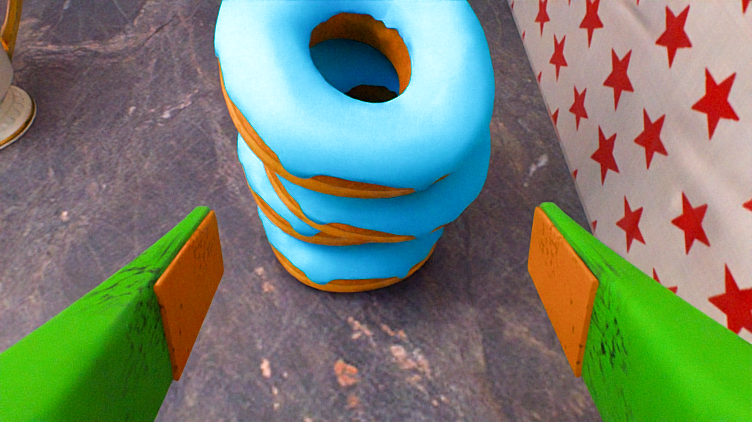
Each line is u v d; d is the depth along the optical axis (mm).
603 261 98
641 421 79
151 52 384
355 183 165
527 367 251
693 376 69
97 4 417
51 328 80
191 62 377
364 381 248
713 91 188
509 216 299
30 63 379
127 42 391
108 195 312
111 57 382
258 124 160
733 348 74
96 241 294
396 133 163
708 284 198
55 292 277
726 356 72
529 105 348
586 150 292
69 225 301
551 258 115
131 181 318
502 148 327
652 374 76
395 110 169
